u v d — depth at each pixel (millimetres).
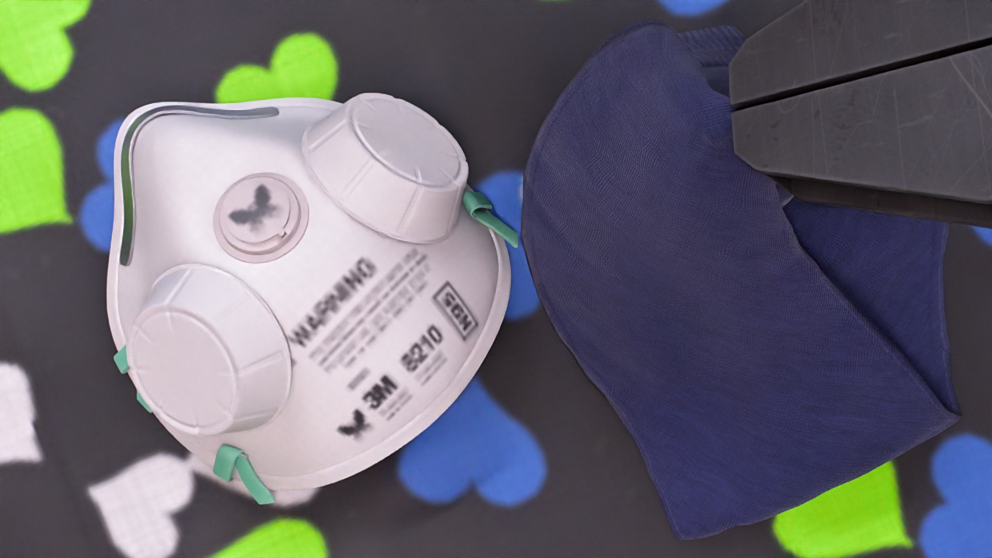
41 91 604
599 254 541
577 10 613
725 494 569
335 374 544
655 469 576
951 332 593
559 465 581
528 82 608
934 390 585
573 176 537
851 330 540
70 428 581
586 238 542
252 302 536
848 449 561
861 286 581
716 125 484
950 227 600
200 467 579
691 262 522
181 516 576
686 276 527
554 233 553
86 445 580
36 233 594
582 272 551
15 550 572
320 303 538
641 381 566
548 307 570
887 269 581
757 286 524
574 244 547
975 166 442
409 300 548
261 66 607
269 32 610
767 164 471
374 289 543
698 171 497
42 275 591
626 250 533
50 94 604
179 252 549
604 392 576
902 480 582
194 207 549
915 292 586
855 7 469
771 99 477
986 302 595
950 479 583
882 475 582
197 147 555
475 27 611
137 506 576
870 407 555
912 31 459
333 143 546
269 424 554
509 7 613
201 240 545
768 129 473
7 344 586
